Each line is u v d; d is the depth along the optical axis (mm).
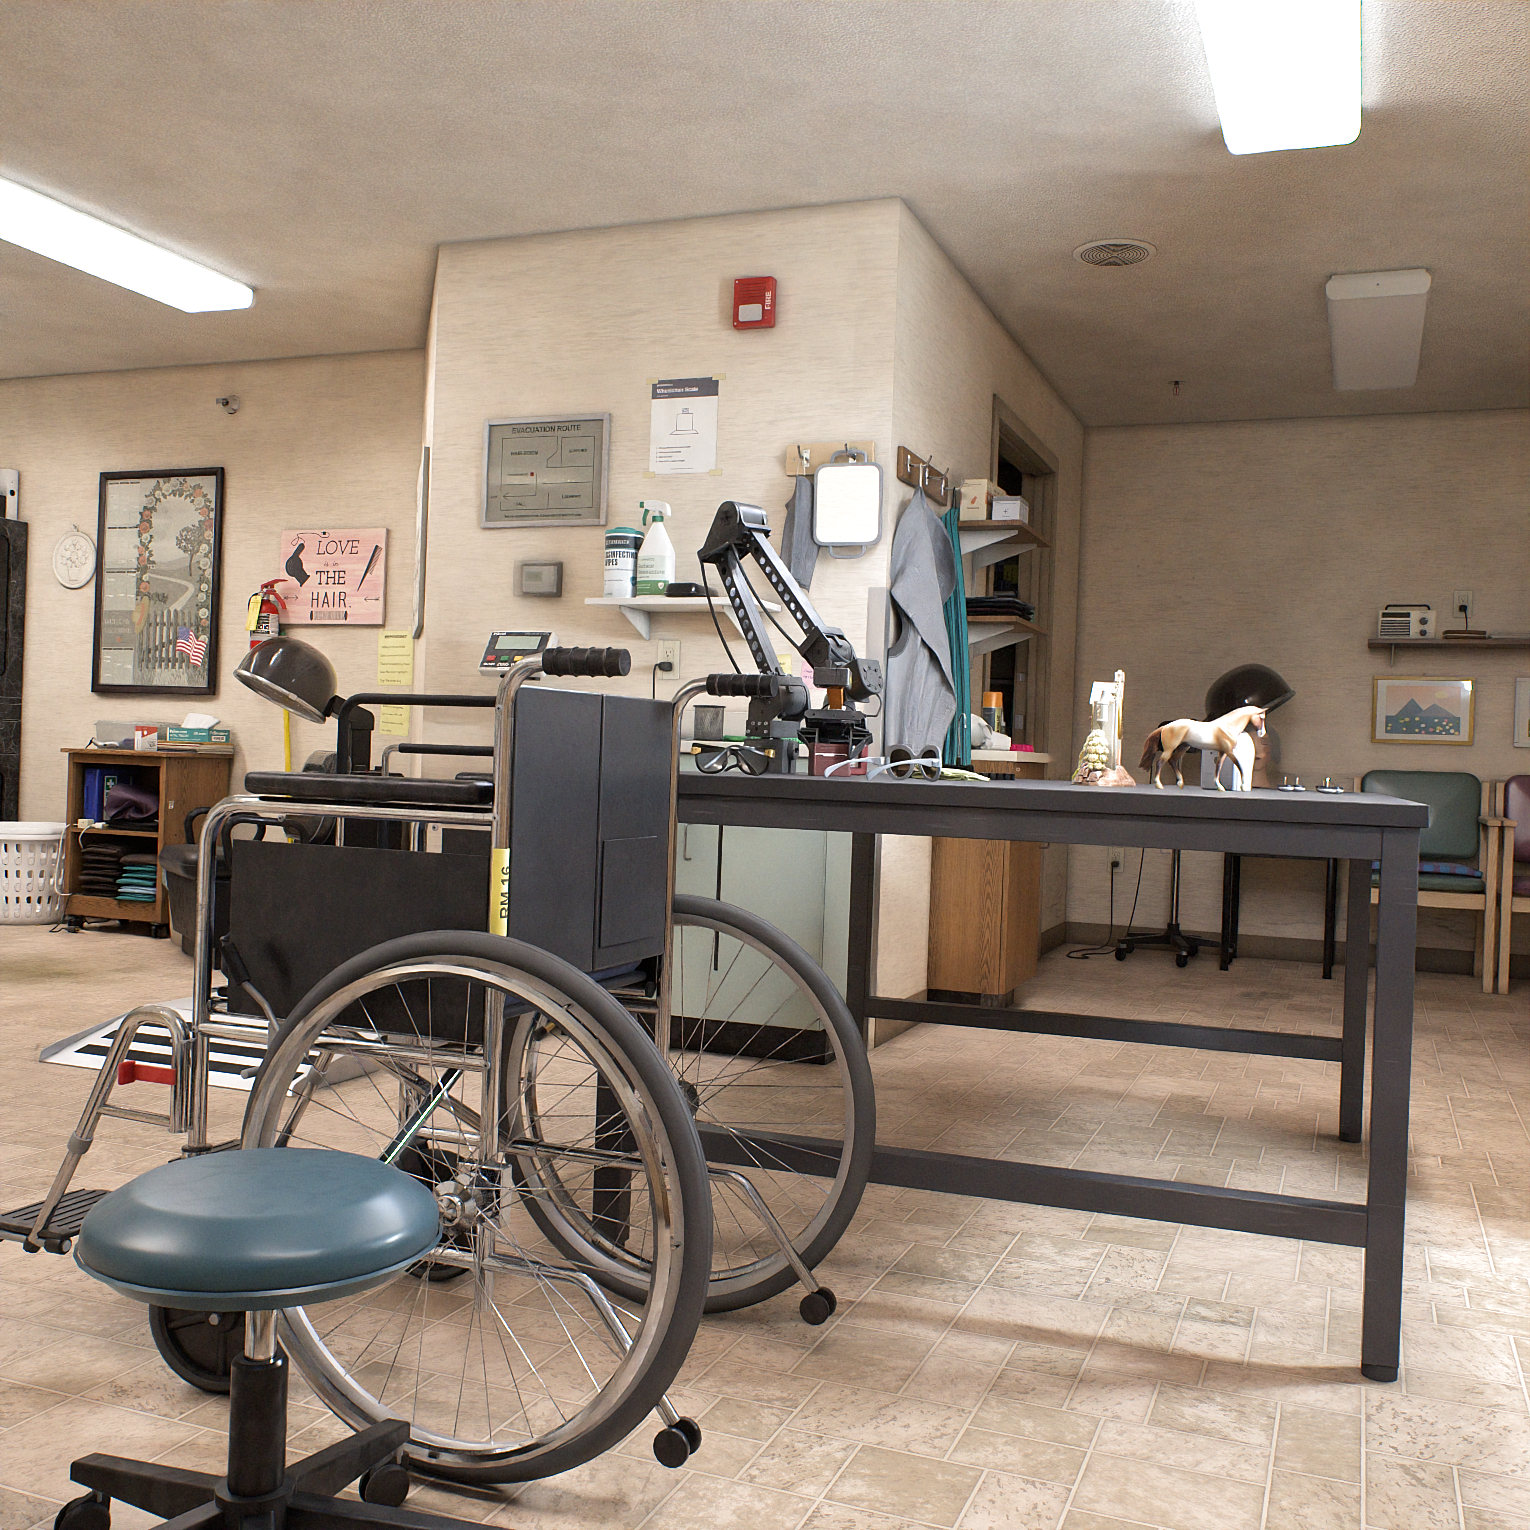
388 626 6128
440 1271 2309
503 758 1738
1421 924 6523
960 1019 3705
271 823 5352
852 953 3797
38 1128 3120
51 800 6768
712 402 4461
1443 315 5156
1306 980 6081
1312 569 6695
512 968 1665
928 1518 1647
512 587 4702
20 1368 1947
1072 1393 1989
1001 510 4766
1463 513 6476
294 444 6303
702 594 4281
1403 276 4709
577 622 4618
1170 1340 2186
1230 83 3311
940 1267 2466
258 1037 1858
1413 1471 1801
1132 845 2179
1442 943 6493
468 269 4768
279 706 6320
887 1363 2065
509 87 3640
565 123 3838
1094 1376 2047
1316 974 6276
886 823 2299
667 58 3457
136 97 3776
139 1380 1924
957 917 4791
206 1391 1899
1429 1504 1720
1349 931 3414
